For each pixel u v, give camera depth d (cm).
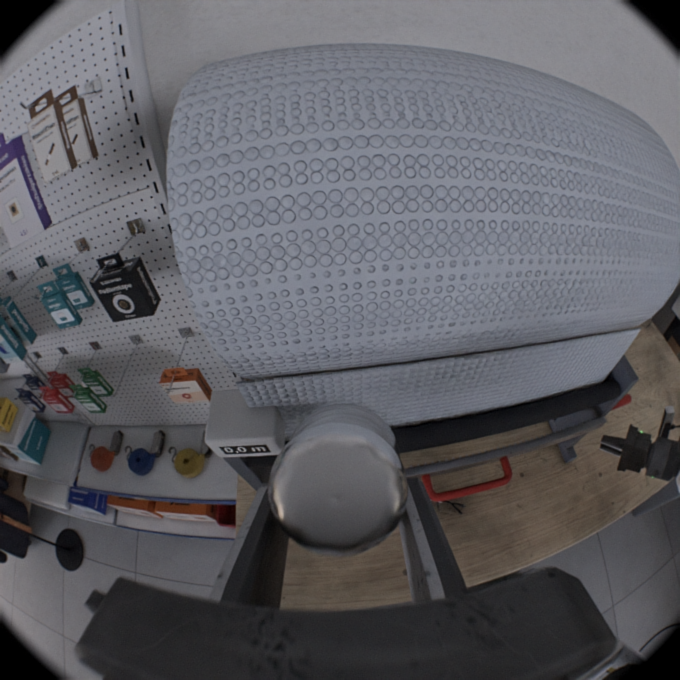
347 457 8.1
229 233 19.9
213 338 25.1
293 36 37.4
